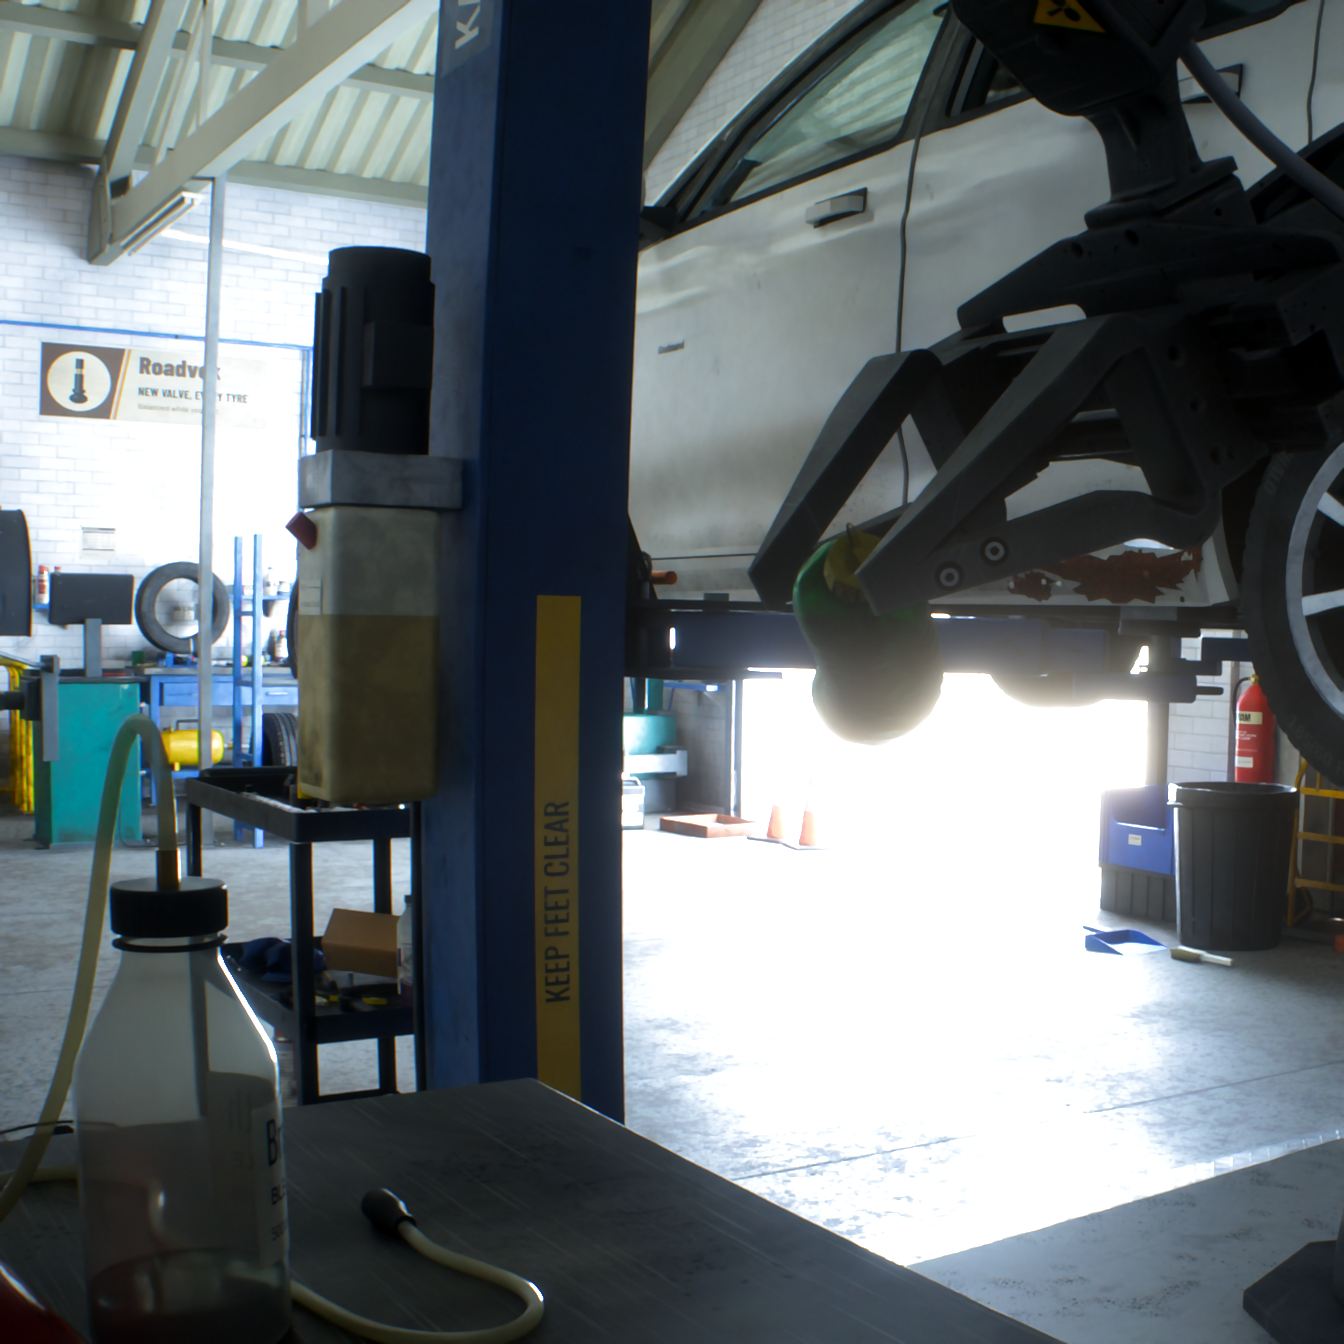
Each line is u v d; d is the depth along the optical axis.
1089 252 0.434
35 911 6.508
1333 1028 5.422
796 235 3.131
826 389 3.057
